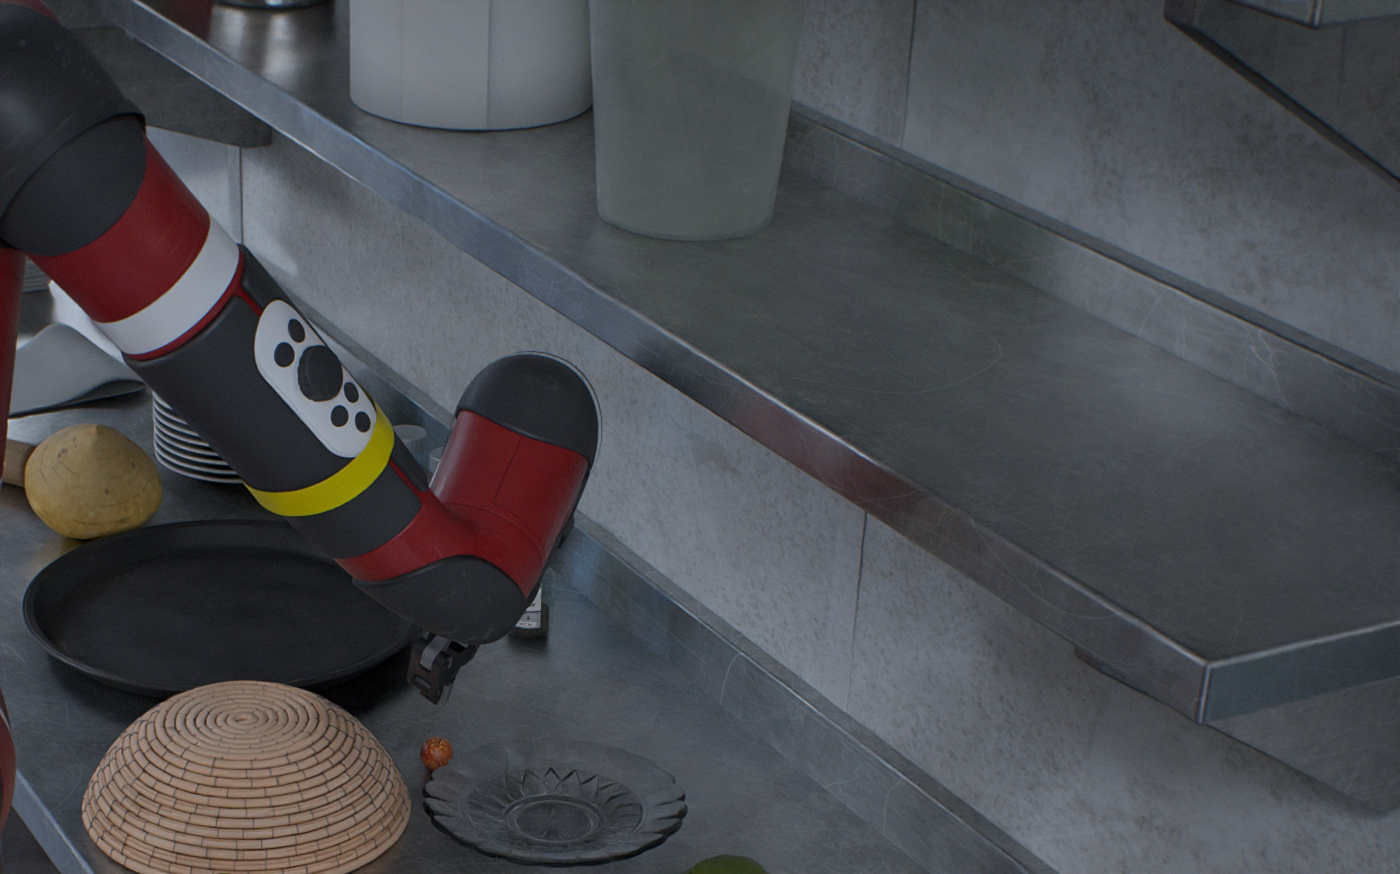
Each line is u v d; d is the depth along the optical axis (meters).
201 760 2.023
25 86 1.443
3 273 1.666
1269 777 1.718
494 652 2.362
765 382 1.639
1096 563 1.416
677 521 2.329
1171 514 1.474
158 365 1.540
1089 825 1.894
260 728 2.061
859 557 2.084
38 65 1.449
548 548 1.733
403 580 1.657
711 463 2.259
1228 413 1.606
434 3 2.060
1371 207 1.550
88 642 2.356
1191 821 1.795
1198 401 1.623
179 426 2.641
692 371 1.698
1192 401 1.623
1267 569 1.413
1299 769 1.543
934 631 2.017
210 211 3.170
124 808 2.038
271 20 2.393
